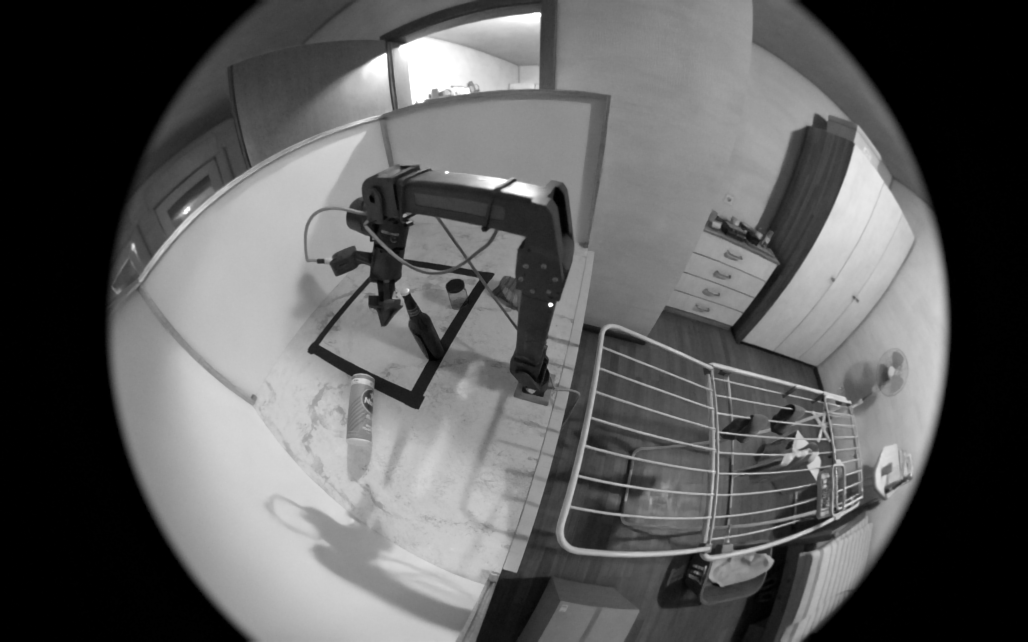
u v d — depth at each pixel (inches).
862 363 26.37
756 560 17.79
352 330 27.19
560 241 9.49
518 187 9.23
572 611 17.70
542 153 30.18
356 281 33.90
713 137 23.93
